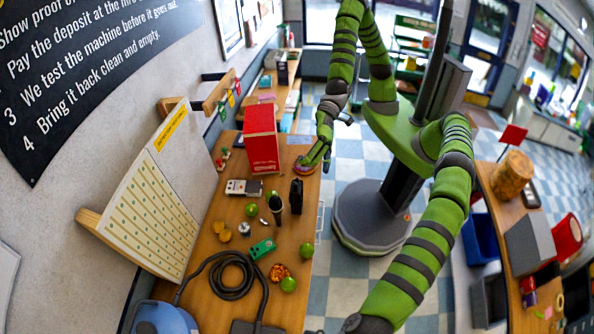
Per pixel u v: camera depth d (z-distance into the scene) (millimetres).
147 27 568
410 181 1235
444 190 319
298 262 770
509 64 2071
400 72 2469
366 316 249
